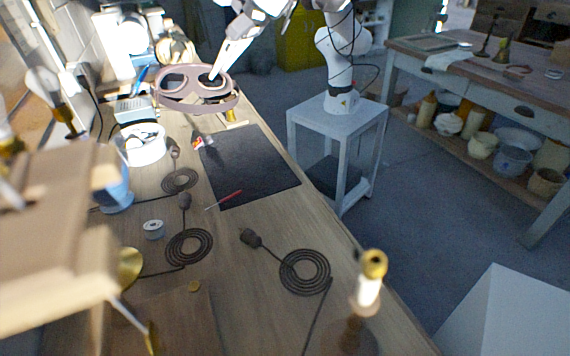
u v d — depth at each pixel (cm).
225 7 320.6
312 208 73.1
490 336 50.7
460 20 583.4
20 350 44.6
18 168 23.3
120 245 66.4
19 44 74.2
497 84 136.7
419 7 413.1
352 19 108.1
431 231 163.0
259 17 56.7
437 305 129.7
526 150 160.8
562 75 140.0
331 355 45.1
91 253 17.6
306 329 50.1
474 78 146.9
